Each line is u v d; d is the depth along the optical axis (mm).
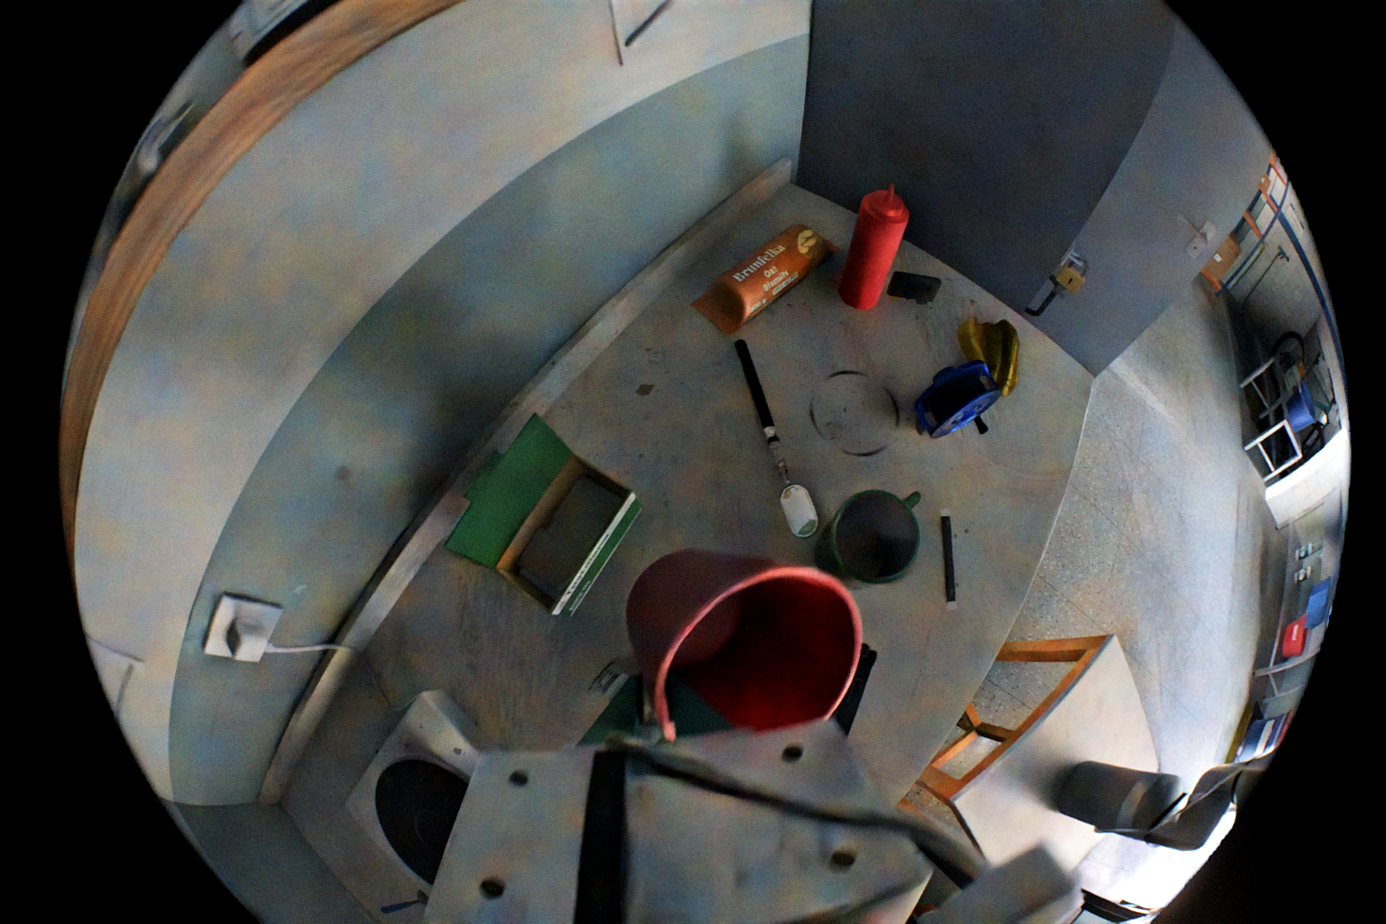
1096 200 364
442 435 422
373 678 414
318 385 260
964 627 422
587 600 455
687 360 549
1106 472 1366
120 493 100
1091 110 272
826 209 644
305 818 318
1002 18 253
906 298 575
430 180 248
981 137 425
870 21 371
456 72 198
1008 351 498
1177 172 497
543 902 61
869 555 453
